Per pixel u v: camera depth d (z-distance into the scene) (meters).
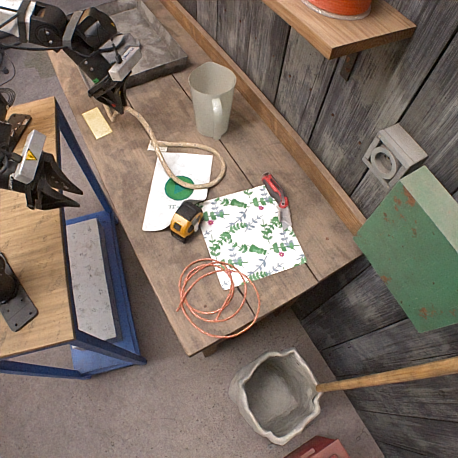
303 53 0.687
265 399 1.400
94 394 1.370
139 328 1.506
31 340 0.658
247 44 0.865
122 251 1.659
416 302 0.590
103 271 1.352
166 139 0.901
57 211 0.789
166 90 0.982
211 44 1.000
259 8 0.736
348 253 0.788
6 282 0.652
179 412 1.365
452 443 0.806
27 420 1.298
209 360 1.466
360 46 0.412
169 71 1.001
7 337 0.656
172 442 1.311
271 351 1.096
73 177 1.826
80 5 2.575
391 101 0.547
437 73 0.444
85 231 1.422
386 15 0.435
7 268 0.710
